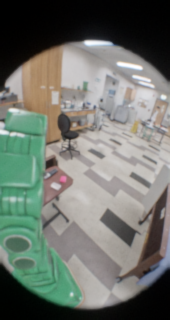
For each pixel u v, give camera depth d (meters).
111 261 1.264
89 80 3.972
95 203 1.904
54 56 2.055
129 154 3.655
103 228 1.585
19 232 0.194
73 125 3.951
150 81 5.205
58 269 0.459
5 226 0.186
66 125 2.306
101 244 1.408
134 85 7.745
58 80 2.469
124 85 6.443
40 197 0.199
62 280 0.472
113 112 6.849
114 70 4.905
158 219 0.974
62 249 1.287
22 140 0.194
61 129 2.432
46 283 0.368
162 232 0.742
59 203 1.784
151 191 1.808
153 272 0.673
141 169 3.046
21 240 0.201
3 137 0.177
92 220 1.654
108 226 1.620
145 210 1.931
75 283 0.868
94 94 4.598
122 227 1.639
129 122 7.698
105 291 1.014
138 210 1.932
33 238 0.214
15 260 0.223
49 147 3.120
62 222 1.553
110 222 1.675
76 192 2.020
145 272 0.771
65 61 2.829
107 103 6.885
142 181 2.621
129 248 1.409
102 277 1.121
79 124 4.230
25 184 0.186
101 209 1.831
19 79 2.138
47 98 2.477
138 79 5.963
